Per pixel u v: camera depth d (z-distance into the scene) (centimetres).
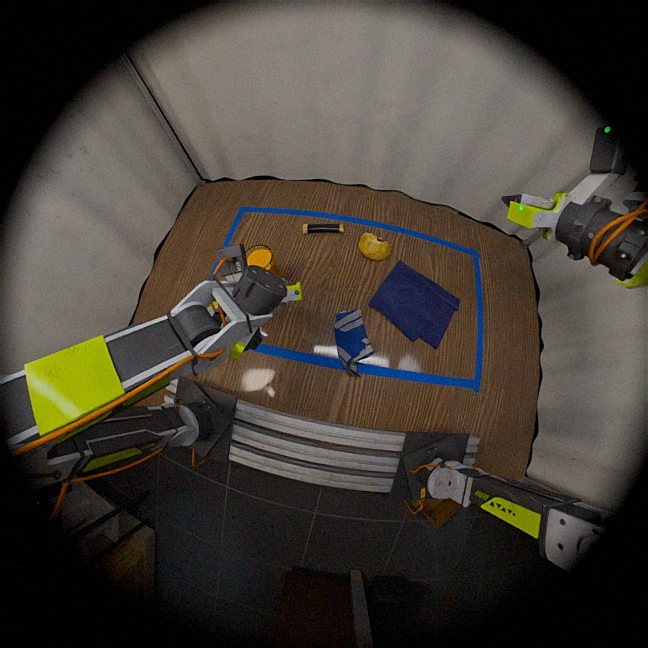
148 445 21.9
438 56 21.5
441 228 62.0
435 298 54.9
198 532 95.6
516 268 59.2
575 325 39.2
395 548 94.9
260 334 29.5
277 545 96.2
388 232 61.1
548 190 38.5
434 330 53.4
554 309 48.0
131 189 40.9
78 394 9.4
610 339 27.8
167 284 57.8
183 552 89.3
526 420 46.7
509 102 24.4
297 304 55.7
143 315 55.4
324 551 95.4
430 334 53.1
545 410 43.9
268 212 63.2
